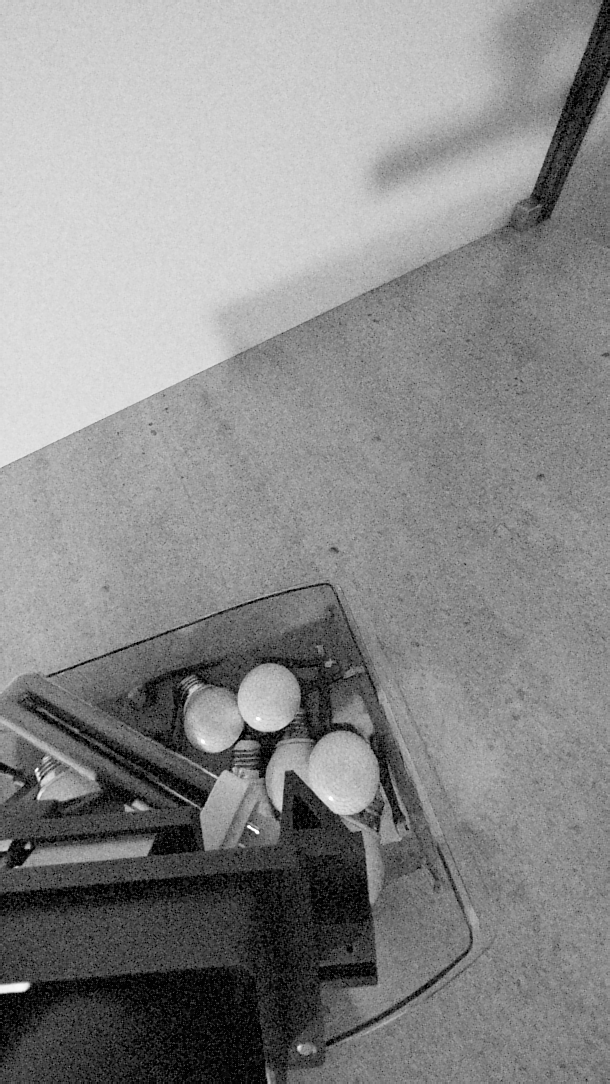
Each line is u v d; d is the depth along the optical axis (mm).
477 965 237
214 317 454
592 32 414
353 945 122
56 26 247
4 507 439
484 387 439
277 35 299
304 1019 105
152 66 280
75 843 116
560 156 495
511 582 338
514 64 402
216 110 315
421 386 450
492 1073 217
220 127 325
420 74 367
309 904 100
